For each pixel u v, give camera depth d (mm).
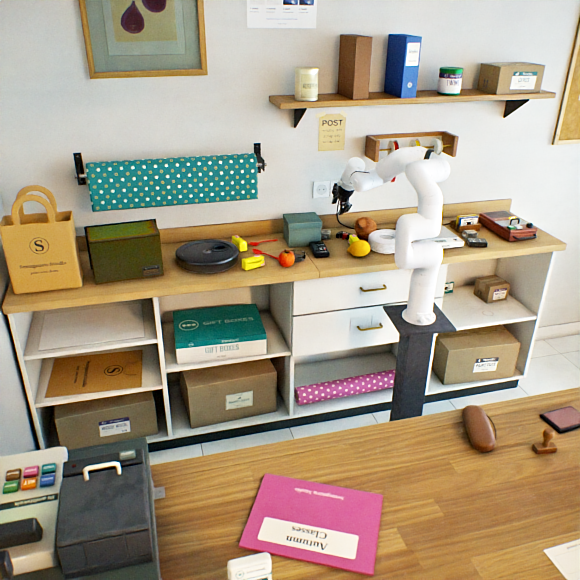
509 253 2679
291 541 1220
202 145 2562
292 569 1168
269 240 2723
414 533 1249
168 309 2850
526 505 1320
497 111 2872
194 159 2439
